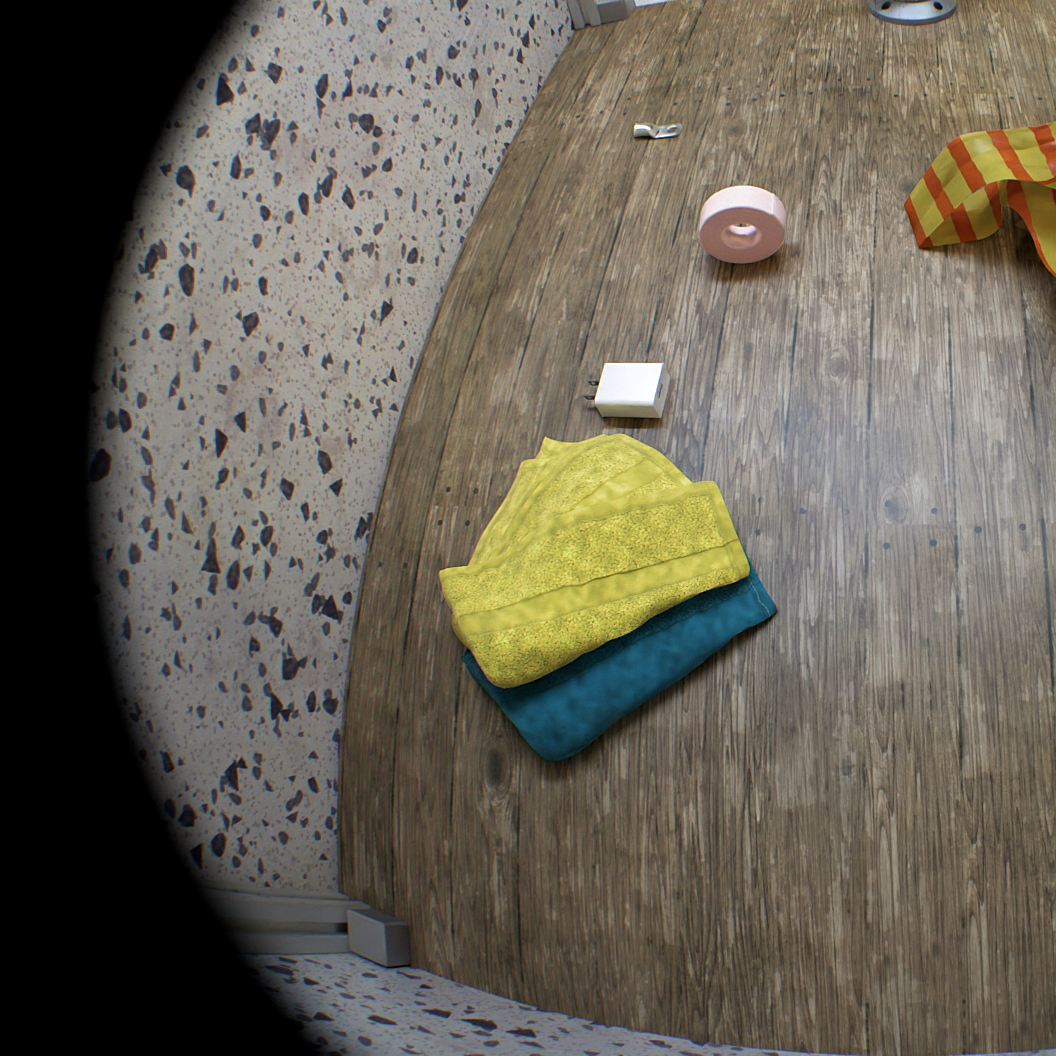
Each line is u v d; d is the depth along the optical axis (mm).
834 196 656
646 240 635
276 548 386
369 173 465
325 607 442
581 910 403
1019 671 482
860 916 413
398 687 459
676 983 386
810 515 526
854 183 663
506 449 545
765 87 732
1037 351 586
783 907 414
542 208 659
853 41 772
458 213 626
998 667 483
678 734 459
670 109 720
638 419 557
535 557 441
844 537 520
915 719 468
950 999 389
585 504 462
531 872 411
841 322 595
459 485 531
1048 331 594
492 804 429
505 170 689
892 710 471
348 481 482
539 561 439
